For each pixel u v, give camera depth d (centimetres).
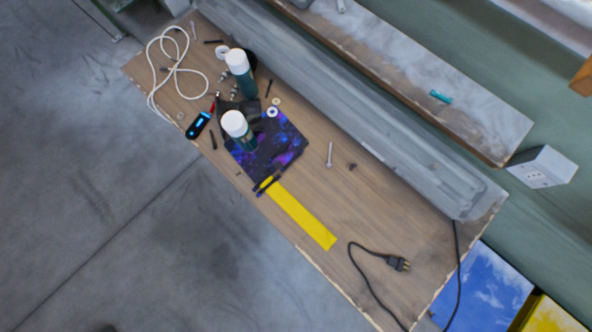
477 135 48.9
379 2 54.9
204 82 83.3
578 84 25.1
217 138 77.4
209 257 152.3
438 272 64.7
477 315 87.8
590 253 64.5
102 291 148.4
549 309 87.5
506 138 48.5
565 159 49.9
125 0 188.0
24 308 146.8
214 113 79.9
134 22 207.1
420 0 47.9
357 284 64.5
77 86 190.7
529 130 48.9
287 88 81.7
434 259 65.6
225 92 82.0
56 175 170.4
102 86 189.9
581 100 40.6
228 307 144.1
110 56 197.8
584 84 24.7
